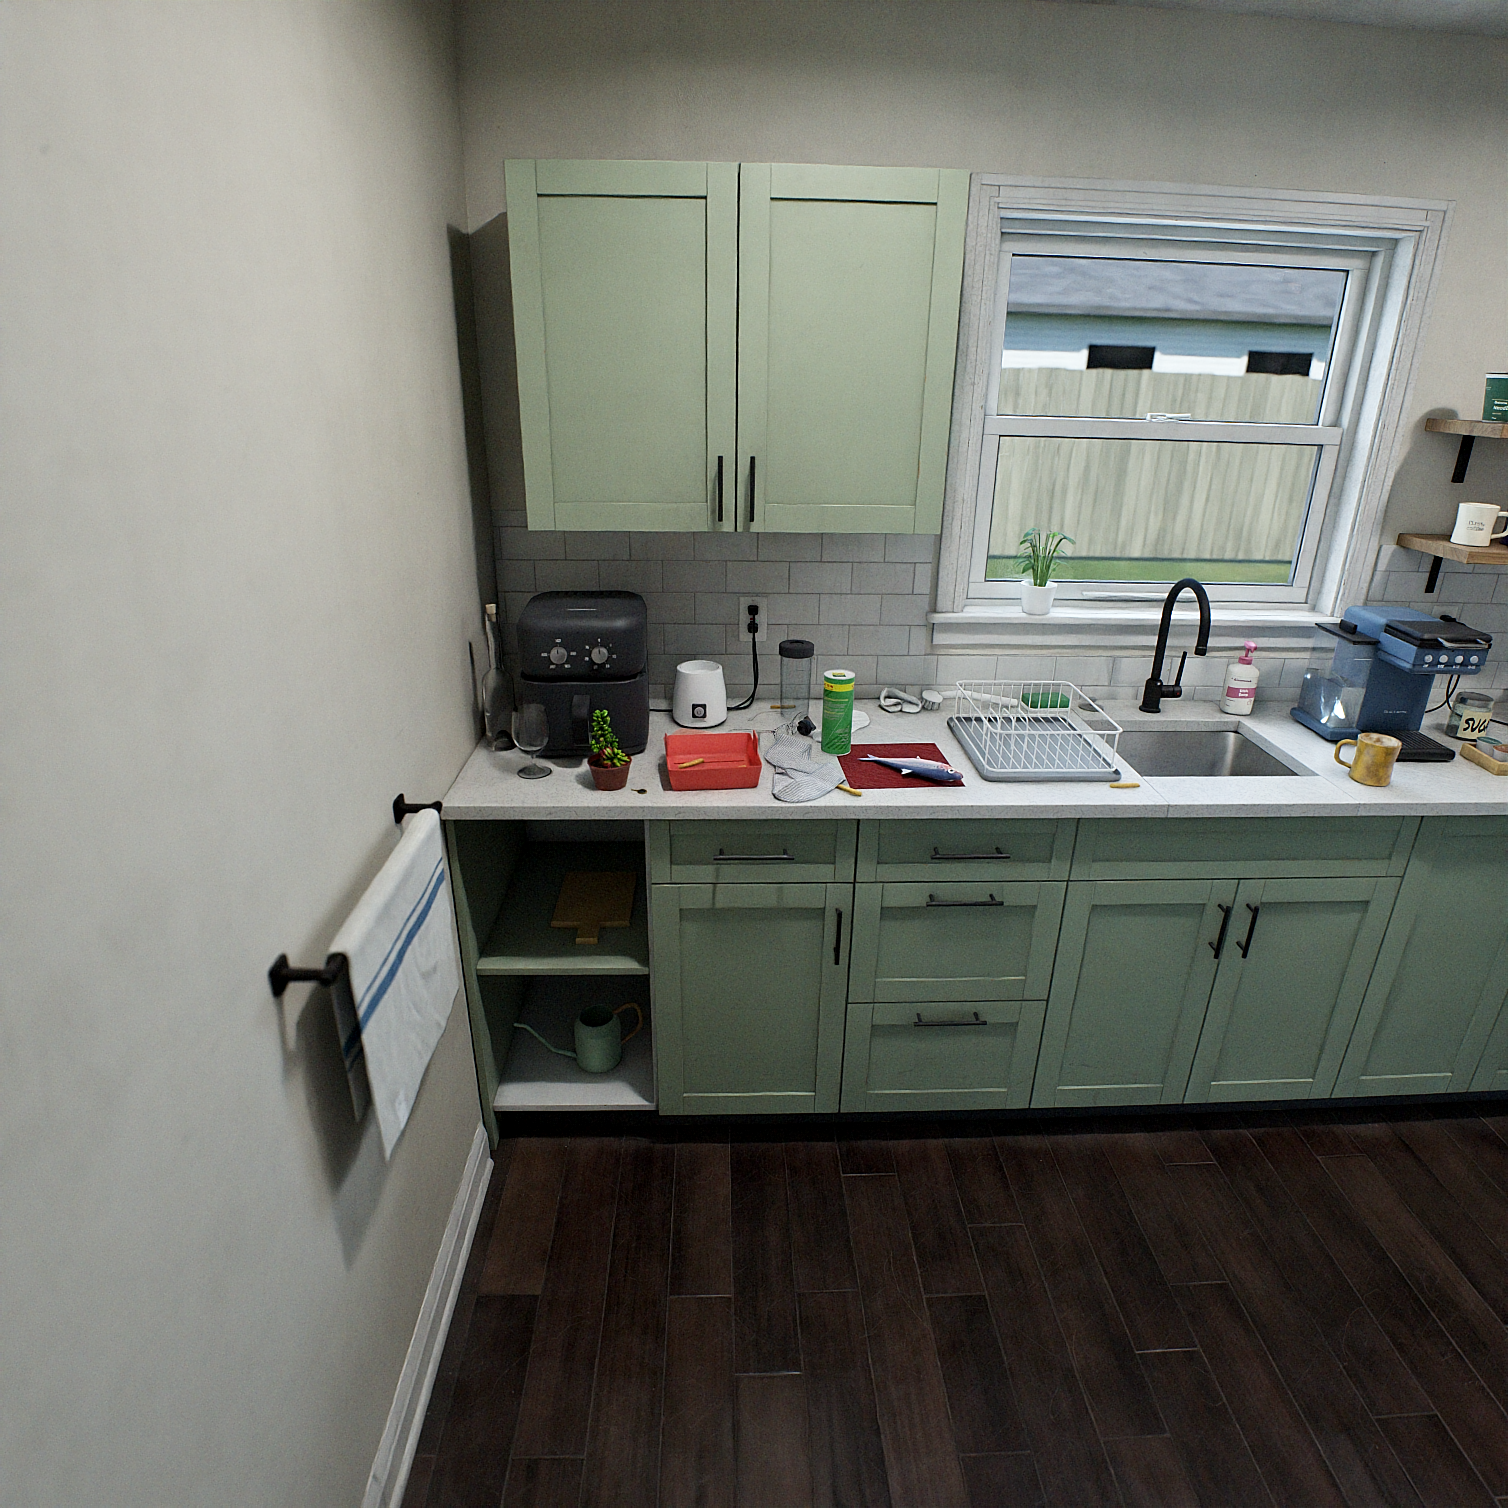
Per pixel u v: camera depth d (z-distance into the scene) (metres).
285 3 1.105
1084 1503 1.462
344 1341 1.306
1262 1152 2.164
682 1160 2.133
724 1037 2.056
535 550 2.229
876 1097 2.128
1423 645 1.956
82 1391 0.749
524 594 2.269
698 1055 2.072
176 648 0.912
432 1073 1.745
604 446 1.849
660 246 1.716
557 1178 2.077
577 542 2.226
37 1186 0.708
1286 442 2.276
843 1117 2.244
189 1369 0.911
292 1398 1.137
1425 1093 2.197
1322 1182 2.078
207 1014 0.966
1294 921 1.997
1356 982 2.058
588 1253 1.897
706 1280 1.844
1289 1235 1.946
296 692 1.181
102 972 0.795
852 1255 1.903
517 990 2.399
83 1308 0.756
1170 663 2.397
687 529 1.910
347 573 1.345
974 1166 2.127
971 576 2.378
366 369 1.408
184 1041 0.921
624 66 1.869
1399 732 2.144
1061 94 1.913
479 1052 2.039
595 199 1.682
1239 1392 1.630
